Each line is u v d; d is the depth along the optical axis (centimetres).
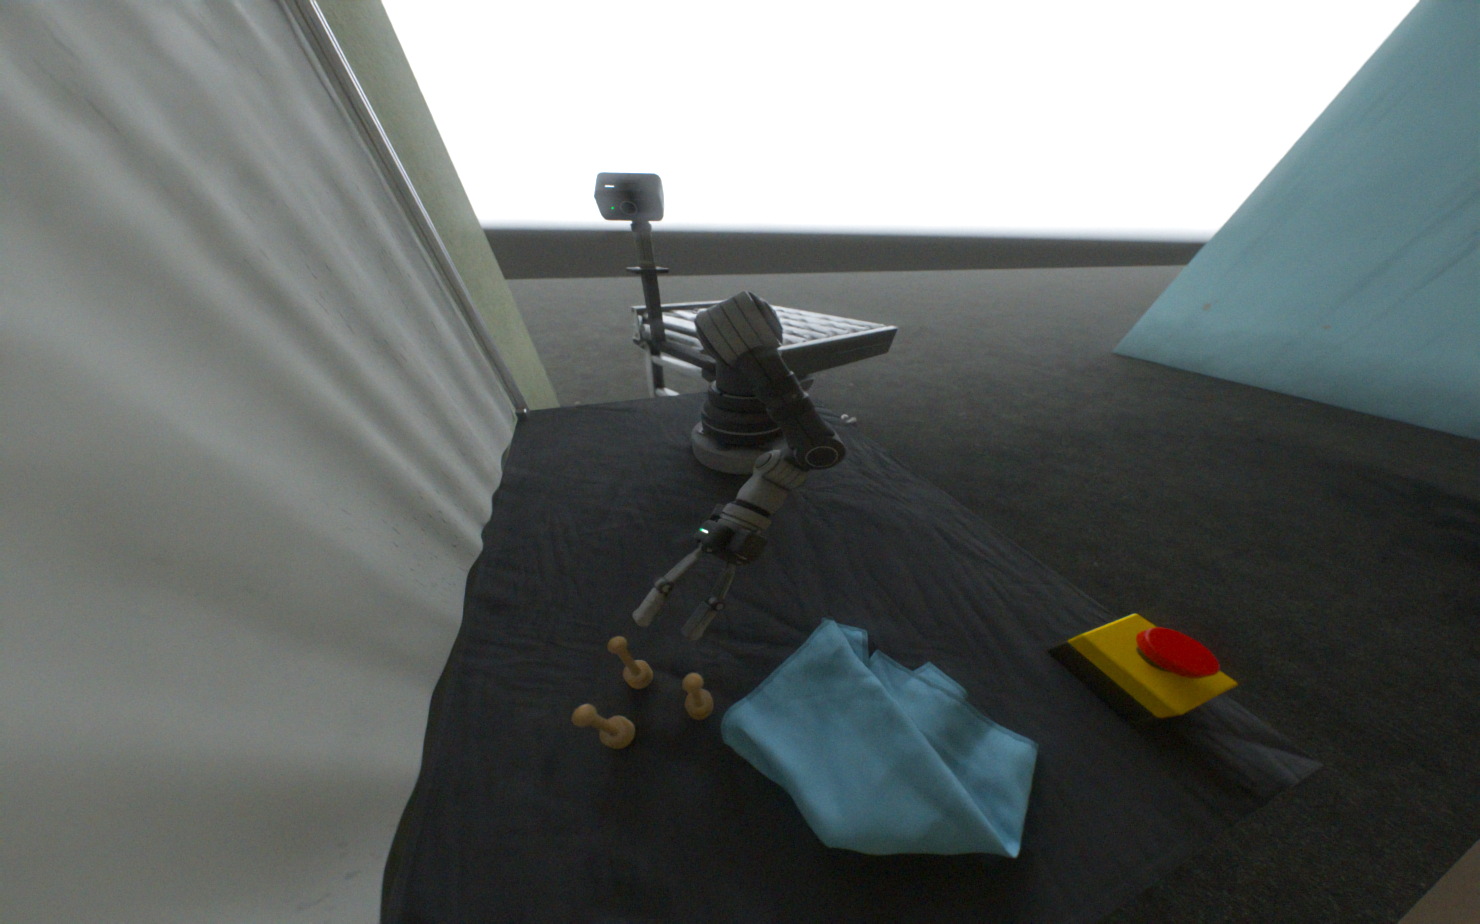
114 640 13.9
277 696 18.6
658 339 74.2
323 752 19.6
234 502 18.6
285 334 25.0
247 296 23.1
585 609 36.2
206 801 14.8
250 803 16.1
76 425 14.0
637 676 28.8
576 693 29.7
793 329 165.7
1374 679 102.0
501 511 48.3
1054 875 21.7
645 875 21.5
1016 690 30.4
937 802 22.8
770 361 28.1
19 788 10.9
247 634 18.2
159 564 15.6
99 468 14.4
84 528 13.8
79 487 13.8
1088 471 188.2
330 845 19.1
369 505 28.4
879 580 39.7
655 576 39.7
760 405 49.6
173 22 22.8
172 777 14.0
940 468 188.6
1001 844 21.5
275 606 19.6
